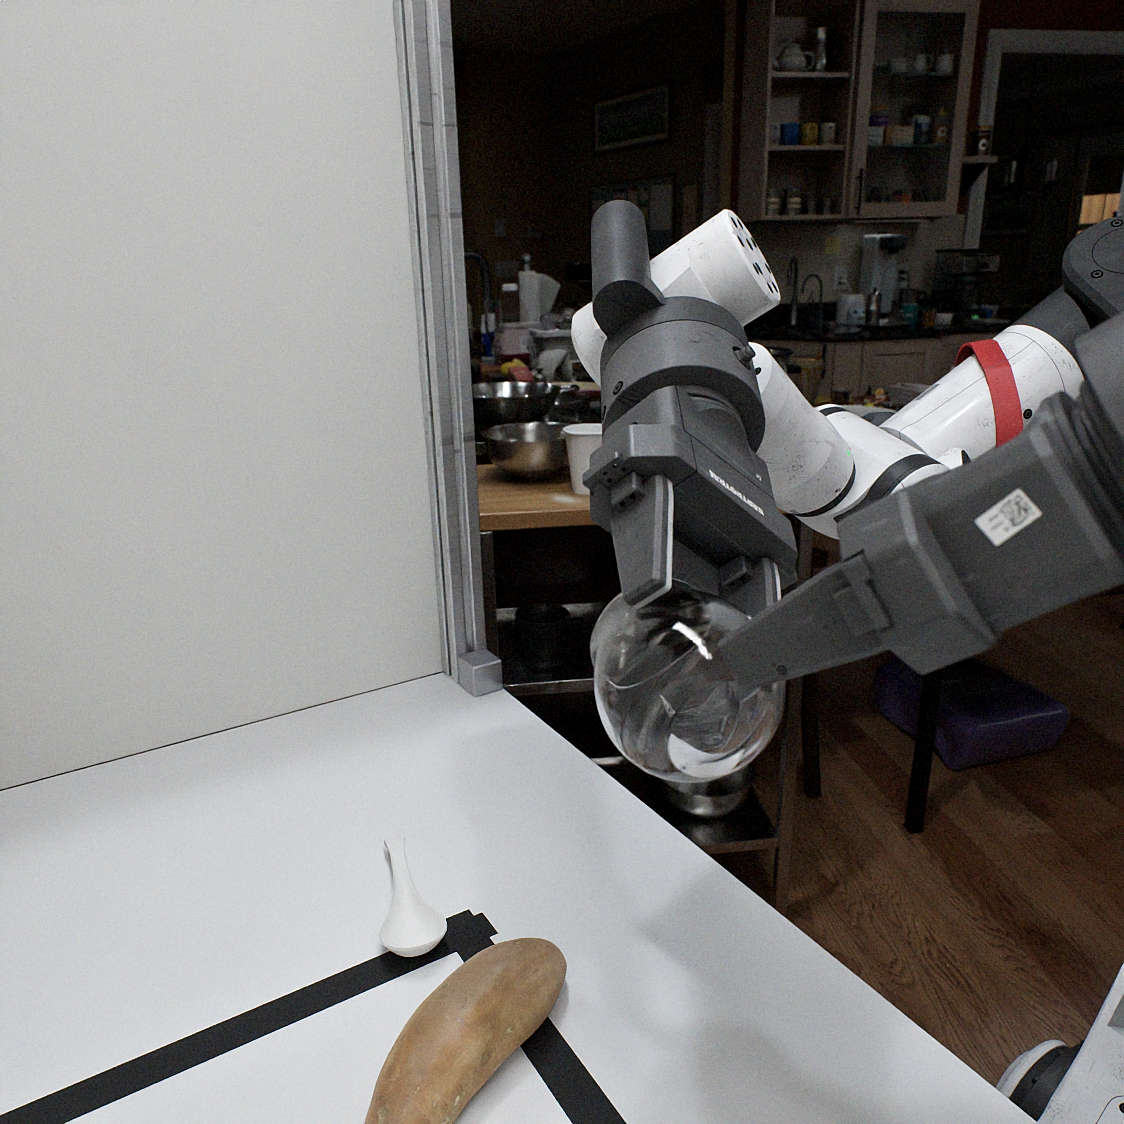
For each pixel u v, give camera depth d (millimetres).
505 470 1567
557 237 6976
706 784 1830
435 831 737
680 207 5766
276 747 874
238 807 778
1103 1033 699
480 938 619
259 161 785
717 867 685
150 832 746
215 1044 540
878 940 1695
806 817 2071
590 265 6299
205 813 770
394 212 858
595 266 505
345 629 949
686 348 457
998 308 6474
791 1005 557
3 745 804
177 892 673
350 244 845
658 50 5650
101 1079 518
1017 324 739
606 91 6146
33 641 794
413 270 880
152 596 837
